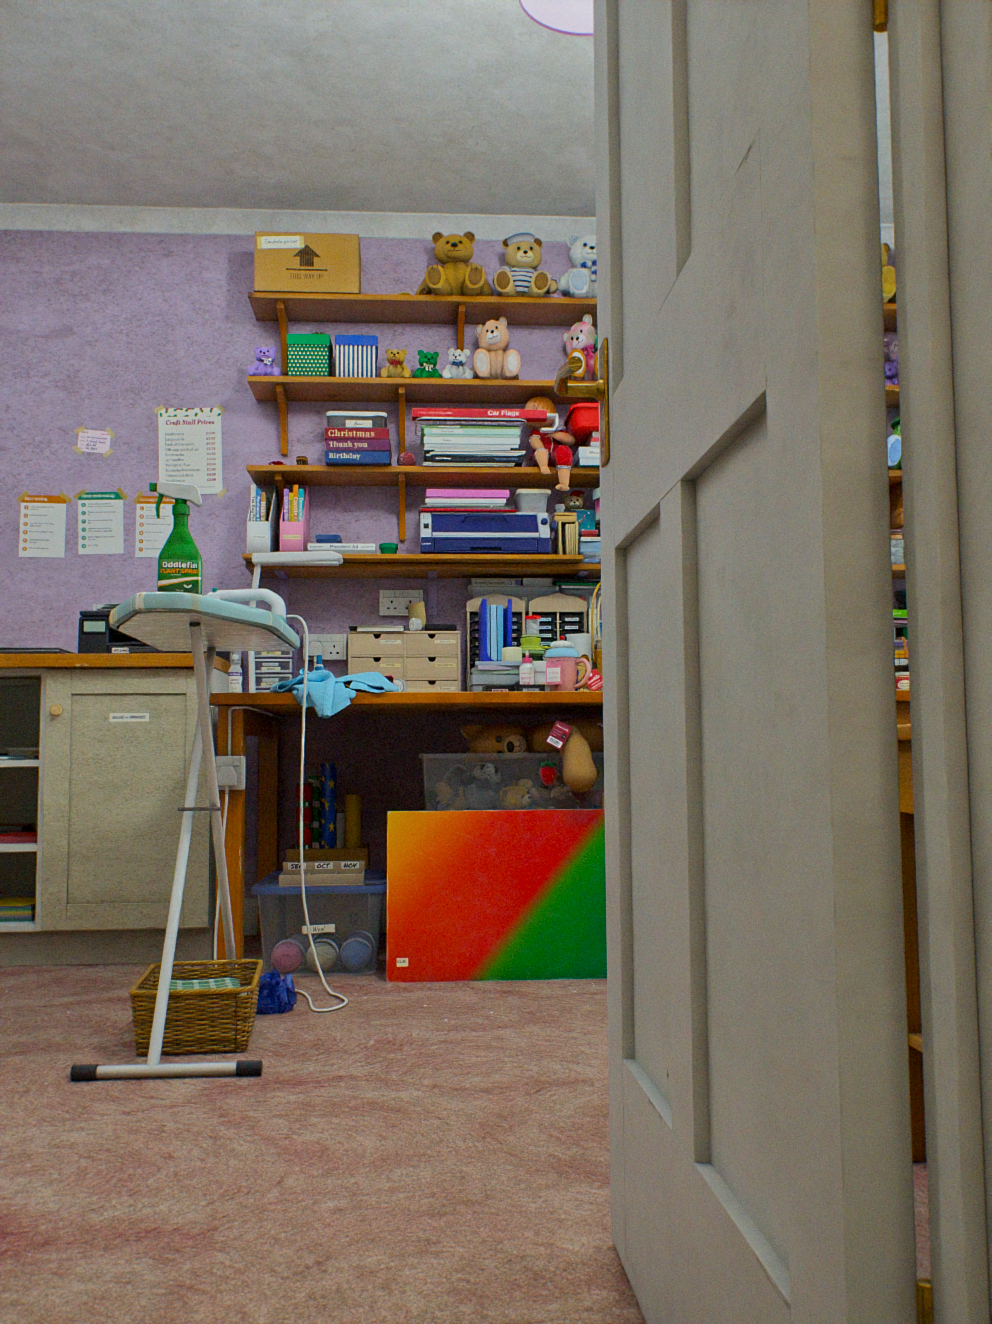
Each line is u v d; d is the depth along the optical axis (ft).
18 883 13.132
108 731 11.525
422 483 13.697
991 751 1.942
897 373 14.370
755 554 2.915
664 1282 3.784
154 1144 6.108
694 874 3.445
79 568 13.518
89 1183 5.556
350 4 10.128
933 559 2.063
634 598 4.524
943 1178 2.032
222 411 13.763
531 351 14.081
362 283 14.007
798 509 2.440
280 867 13.406
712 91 3.329
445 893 10.669
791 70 2.482
